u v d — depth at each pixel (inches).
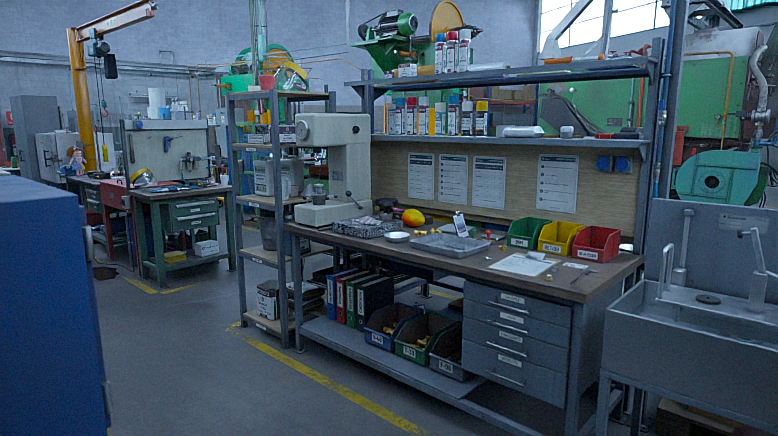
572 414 78.79
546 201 105.10
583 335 76.63
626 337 69.49
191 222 186.39
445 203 123.87
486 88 913.51
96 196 221.07
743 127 217.58
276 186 123.62
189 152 198.51
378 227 108.27
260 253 137.10
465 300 89.48
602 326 88.25
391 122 138.83
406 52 325.78
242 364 123.95
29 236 51.03
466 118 110.25
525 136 100.10
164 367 122.61
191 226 186.67
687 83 238.01
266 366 122.89
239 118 498.42
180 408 105.01
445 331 111.08
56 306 53.66
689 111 239.09
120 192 194.89
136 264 206.18
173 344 135.28
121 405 106.22
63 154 264.99
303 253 136.04
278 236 126.18
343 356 127.95
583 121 272.02
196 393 110.79
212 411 103.87
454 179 120.69
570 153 100.28
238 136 283.10
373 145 138.29
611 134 99.56
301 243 135.10
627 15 770.43
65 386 55.30
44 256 52.24
